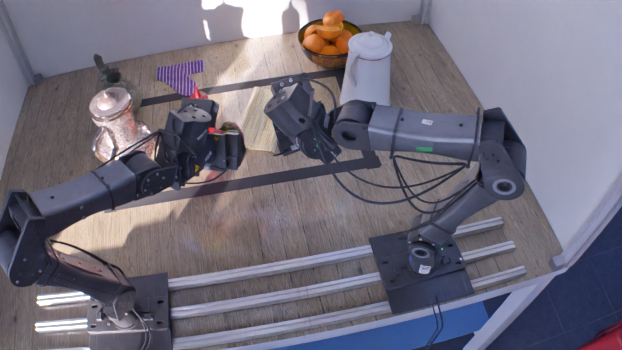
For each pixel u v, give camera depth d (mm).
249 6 1465
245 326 933
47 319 915
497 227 1079
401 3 1574
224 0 1426
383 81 1241
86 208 633
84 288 708
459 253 1002
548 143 1049
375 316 950
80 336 897
